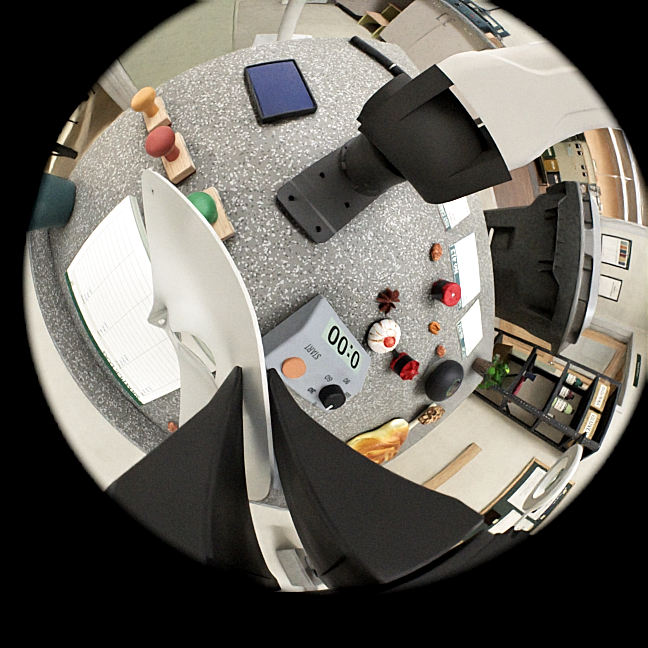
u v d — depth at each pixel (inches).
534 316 22.33
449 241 10.58
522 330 72.95
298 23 20.21
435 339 11.91
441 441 39.69
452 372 10.94
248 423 2.13
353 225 8.15
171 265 3.08
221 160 5.58
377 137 3.31
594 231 11.62
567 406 17.61
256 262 7.01
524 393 35.86
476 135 2.57
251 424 2.03
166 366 5.57
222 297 2.97
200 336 3.48
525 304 23.41
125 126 2.69
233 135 5.46
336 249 8.10
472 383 17.08
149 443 4.28
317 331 6.68
